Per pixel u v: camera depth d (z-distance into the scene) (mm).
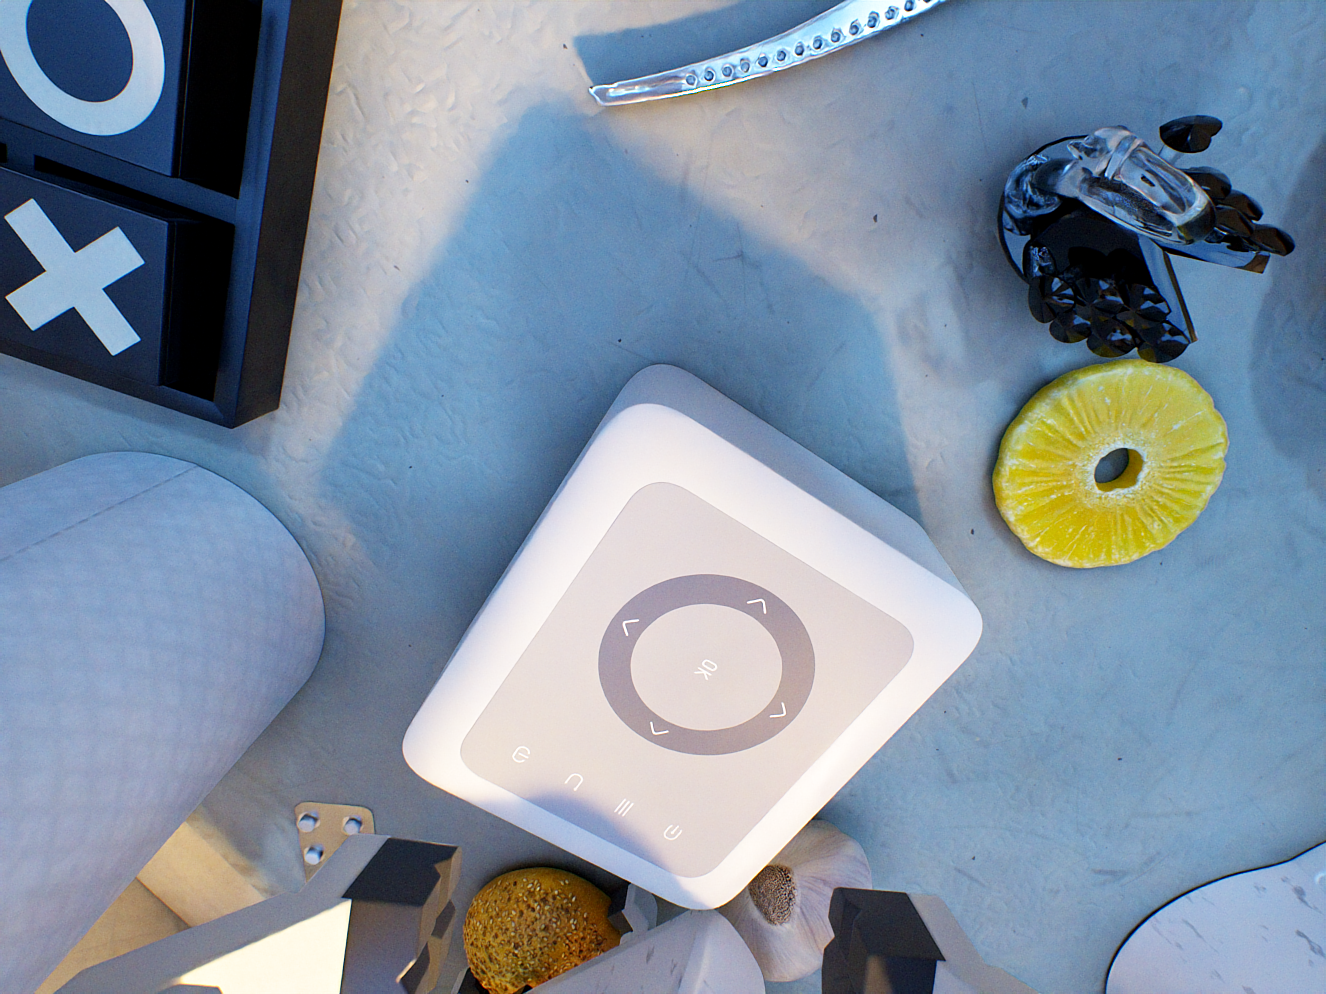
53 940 173
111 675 192
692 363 248
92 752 181
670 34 213
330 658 296
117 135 187
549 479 265
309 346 249
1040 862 327
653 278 238
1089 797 312
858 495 241
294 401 257
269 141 202
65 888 172
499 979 312
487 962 312
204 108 193
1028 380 247
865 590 208
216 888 347
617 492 199
